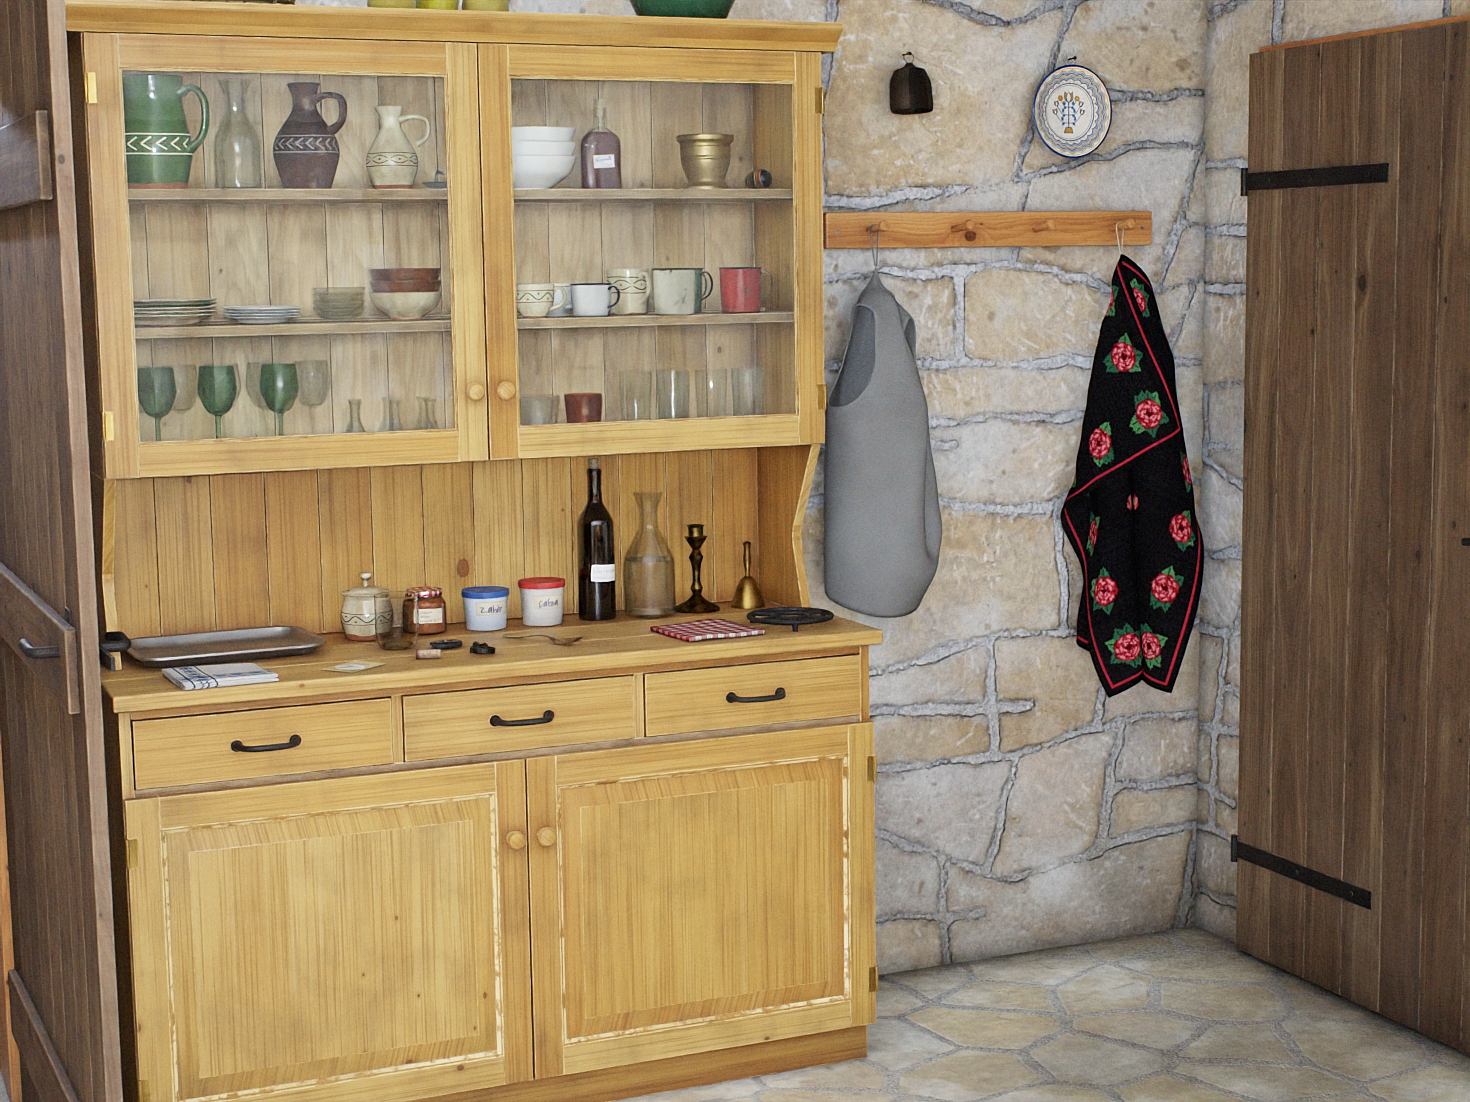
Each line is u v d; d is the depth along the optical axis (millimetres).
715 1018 4141
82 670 3040
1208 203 4924
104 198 3696
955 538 4782
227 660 3920
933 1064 4286
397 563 4261
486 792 3906
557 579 4307
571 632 4190
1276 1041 4384
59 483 3115
